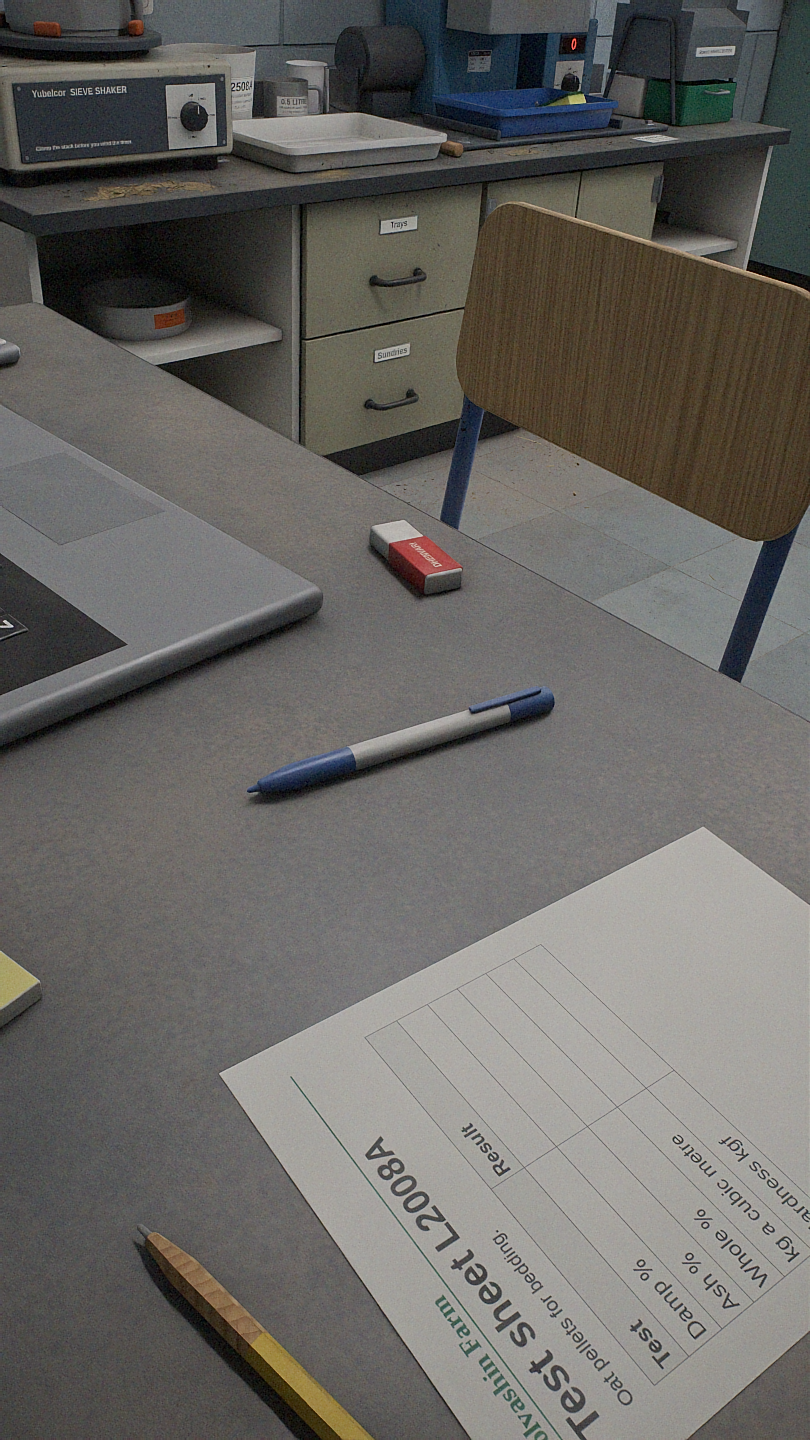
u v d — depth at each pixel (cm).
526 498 246.0
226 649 52.7
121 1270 29.3
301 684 51.5
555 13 243.1
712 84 273.2
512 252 96.0
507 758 47.7
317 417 227.3
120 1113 33.1
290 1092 33.9
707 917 40.7
